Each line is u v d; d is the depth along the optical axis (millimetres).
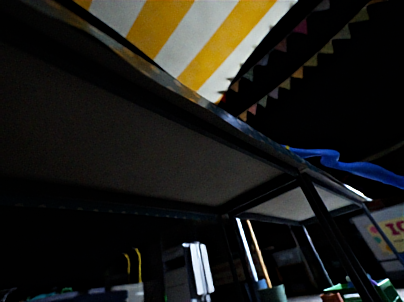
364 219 3256
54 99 453
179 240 6925
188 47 2247
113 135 576
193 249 2802
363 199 1707
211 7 1972
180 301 2592
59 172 674
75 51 380
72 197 736
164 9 1922
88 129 542
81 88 442
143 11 1920
